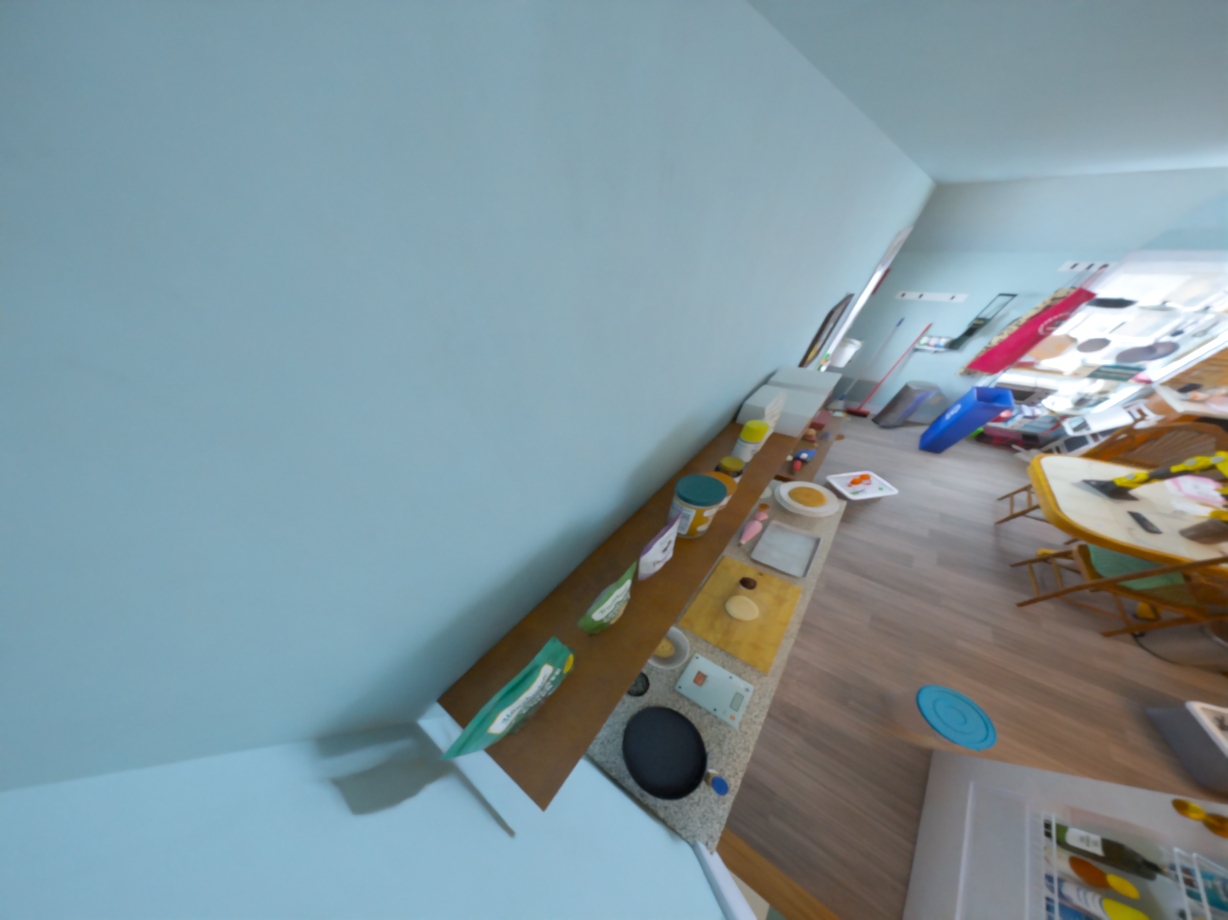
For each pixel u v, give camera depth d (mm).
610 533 711
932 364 3311
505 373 247
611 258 266
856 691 1679
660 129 234
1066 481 1932
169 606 163
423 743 428
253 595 192
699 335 492
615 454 494
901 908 1154
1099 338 2636
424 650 377
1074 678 1692
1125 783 1382
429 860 270
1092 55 340
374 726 384
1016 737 1513
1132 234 2152
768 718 1602
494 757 422
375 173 136
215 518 158
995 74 379
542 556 492
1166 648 1719
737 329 615
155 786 194
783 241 548
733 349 666
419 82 131
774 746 1517
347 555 227
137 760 193
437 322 188
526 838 384
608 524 663
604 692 477
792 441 984
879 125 586
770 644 1116
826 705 1636
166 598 161
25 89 81
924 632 1901
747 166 344
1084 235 2250
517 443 302
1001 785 1168
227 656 201
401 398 196
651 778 869
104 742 174
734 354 691
